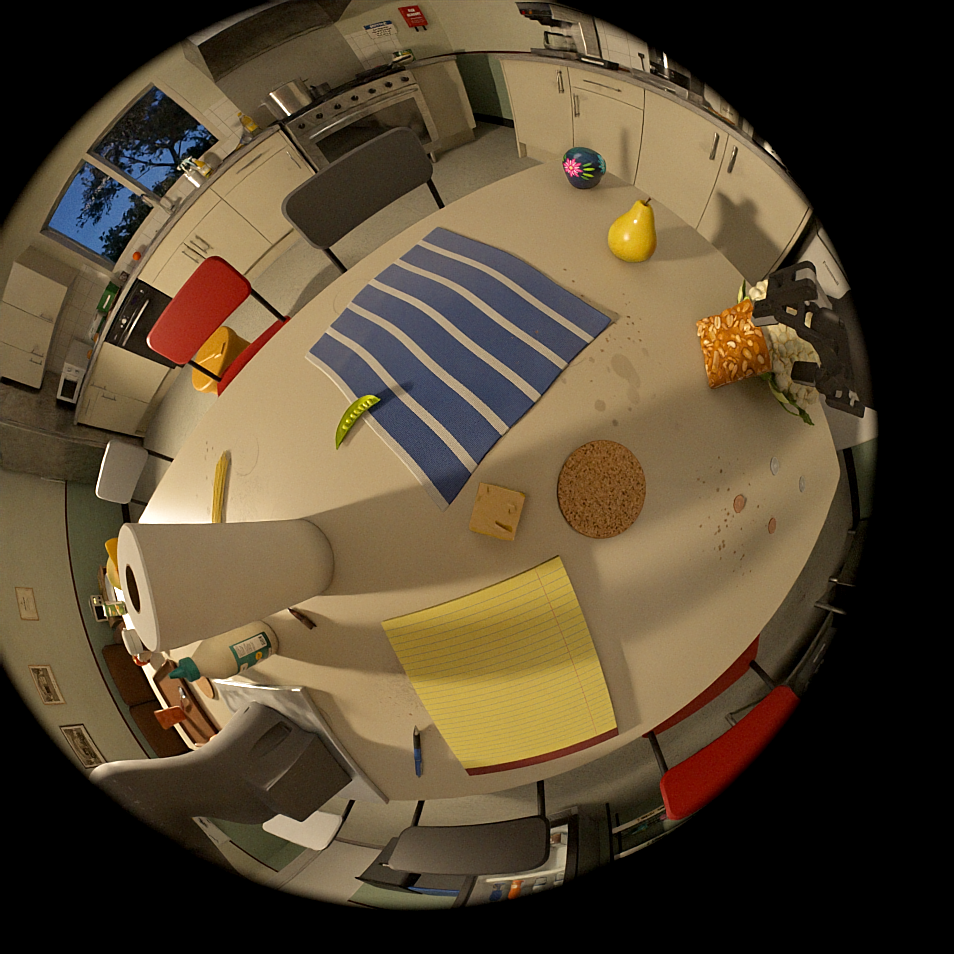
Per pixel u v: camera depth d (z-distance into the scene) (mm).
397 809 707
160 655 473
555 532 248
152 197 860
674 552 195
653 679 163
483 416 291
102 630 1072
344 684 286
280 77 560
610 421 246
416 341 334
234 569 187
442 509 288
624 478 227
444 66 636
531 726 196
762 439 159
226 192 1025
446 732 225
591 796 397
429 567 283
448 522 285
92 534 1534
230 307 716
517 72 465
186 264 1266
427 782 211
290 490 361
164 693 464
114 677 797
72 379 1161
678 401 218
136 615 121
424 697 245
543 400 274
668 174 473
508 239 319
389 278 369
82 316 1096
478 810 584
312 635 314
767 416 156
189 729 402
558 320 279
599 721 167
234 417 432
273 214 1367
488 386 295
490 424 287
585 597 223
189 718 401
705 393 204
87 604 1074
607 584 218
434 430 307
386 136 416
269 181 1130
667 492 211
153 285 1197
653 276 240
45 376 987
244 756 181
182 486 471
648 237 194
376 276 378
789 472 127
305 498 350
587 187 276
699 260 209
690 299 217
